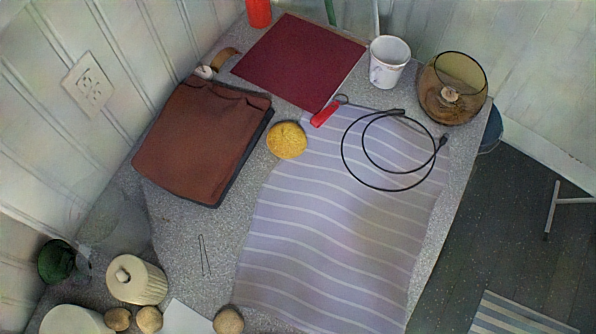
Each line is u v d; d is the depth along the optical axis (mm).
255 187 707
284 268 650
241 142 676
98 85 566
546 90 1329
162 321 596
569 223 1567
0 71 375
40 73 446
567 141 1477
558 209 1597
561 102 1324
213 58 803
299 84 784
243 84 793
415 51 1603
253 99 730
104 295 637
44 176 544
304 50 818
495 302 1450
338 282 639
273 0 989
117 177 724
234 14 855
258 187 707
